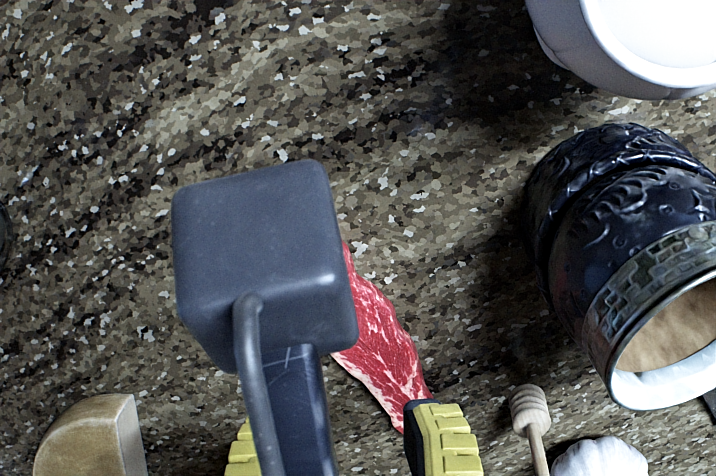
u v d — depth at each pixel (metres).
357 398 0.367
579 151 0.274
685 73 0.179
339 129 0.277
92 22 0.232
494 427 0.387
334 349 0.105
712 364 0.277
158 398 0.354
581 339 0.254
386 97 0.270
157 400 0.355
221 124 0.269
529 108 0.279
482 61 0.264
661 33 0.176
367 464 0.397
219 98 0.262
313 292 0.087
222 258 0.086
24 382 0.338
